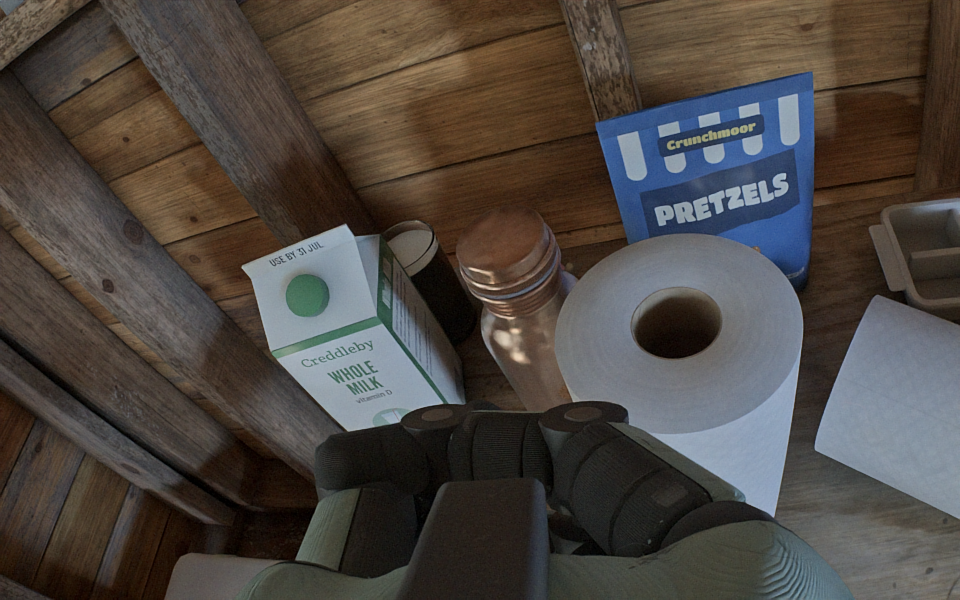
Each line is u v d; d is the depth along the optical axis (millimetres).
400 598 55
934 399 310
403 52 683
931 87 574
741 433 255
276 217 712
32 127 770
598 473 123
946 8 480
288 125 722
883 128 652
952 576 327
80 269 845
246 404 1159
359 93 736
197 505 1478
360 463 156
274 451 1259
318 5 644
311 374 483
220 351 1114
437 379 526
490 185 827
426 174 826
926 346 326
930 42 543
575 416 150
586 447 134
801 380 476
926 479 318
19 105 747
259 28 673
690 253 313
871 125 653
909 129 643
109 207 904
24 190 753
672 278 307
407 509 163
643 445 126
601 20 477
